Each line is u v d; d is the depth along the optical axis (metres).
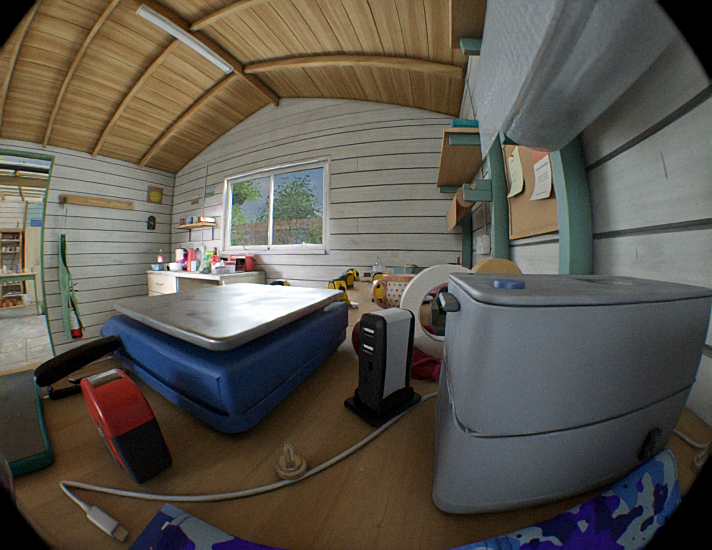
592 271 0.277
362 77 1.377
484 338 0.076
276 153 1.977
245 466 0.116
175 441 0.121
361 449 0.143
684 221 0.071
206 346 0.138
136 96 1.152
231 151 2.152
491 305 0.075
